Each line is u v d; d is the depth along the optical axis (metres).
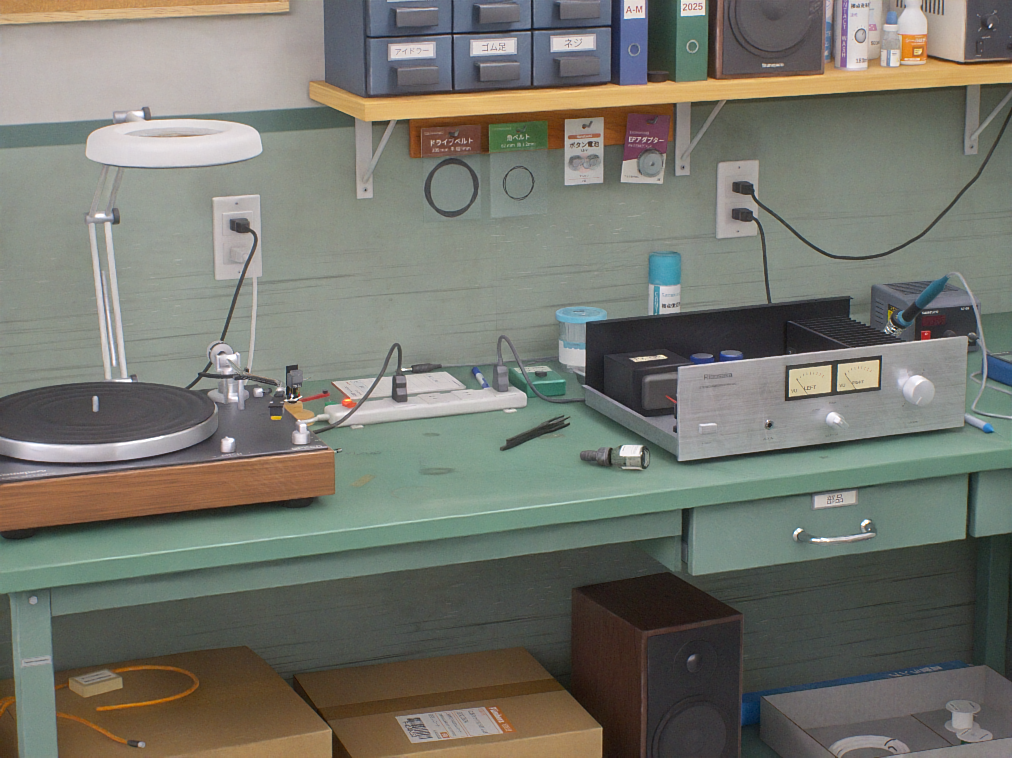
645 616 3.602
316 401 3.535
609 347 3.462
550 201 3.741
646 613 3.614
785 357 3.225
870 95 3.903
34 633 2.888
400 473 3.185
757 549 3.216
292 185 3.584
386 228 3.653
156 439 2.970
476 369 3.672
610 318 3.824
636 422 3.318
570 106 3.434
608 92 3.450
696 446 3.203
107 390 3.178
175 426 3.011
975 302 3.781
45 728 2.920
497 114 3.651
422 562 3.058
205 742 3.257
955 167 3.991
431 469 3.202
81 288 3.504
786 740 3.787
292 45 3.536
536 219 3.739
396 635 3.813
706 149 3.818
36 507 2.904
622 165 3.722
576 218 3.764
